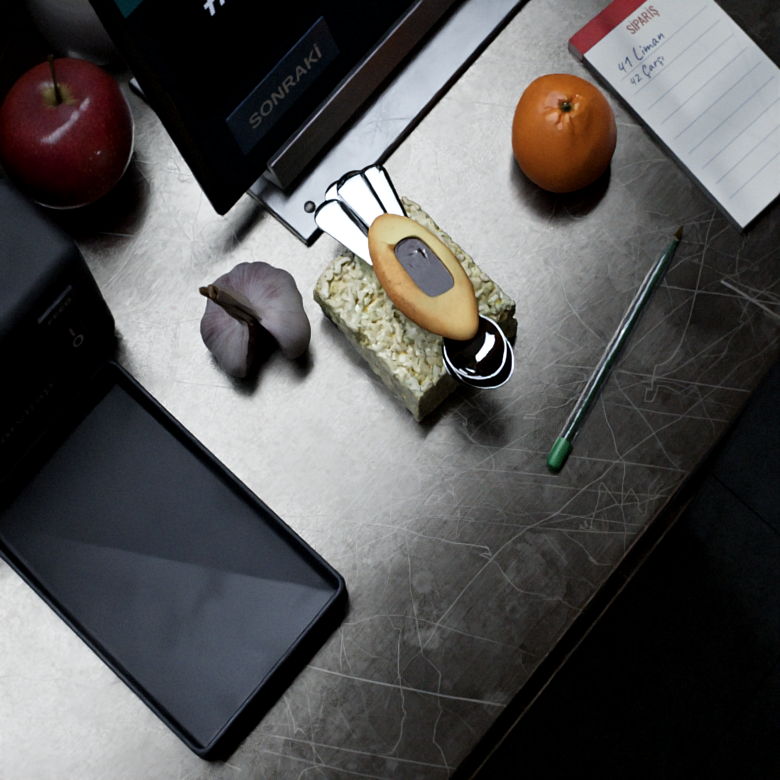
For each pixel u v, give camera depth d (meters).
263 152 0.880
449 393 0.877
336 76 0.894
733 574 1.755
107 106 0.860
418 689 0.834
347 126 0.915
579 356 0.882
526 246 0.900
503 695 0.832
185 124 0.830
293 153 0.887
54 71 0.860
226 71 0.833
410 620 0.844
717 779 1.694
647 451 0.866
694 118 0.911
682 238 0.899
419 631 0.842
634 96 0.915
